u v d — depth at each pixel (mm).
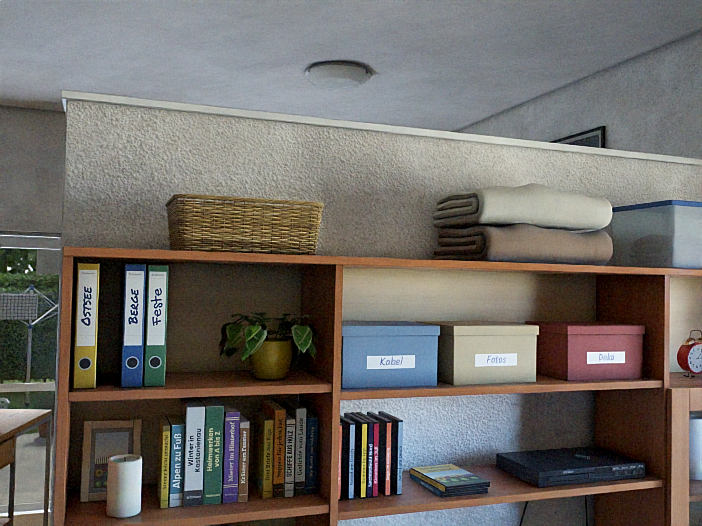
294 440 1661
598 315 2215
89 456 1597
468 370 1787
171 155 1801
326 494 1627
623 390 2100
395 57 3692
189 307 1781
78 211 1718
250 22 3238
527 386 1797
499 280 2105
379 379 1703
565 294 2188
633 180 2327
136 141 1771
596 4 2946
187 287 1781
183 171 1810
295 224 1625
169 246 1793
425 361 1748
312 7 3045
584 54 3580
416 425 2024
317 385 1599
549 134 4281
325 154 1948
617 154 2291
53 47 3652
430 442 2039
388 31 3314
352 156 1976
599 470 1901
